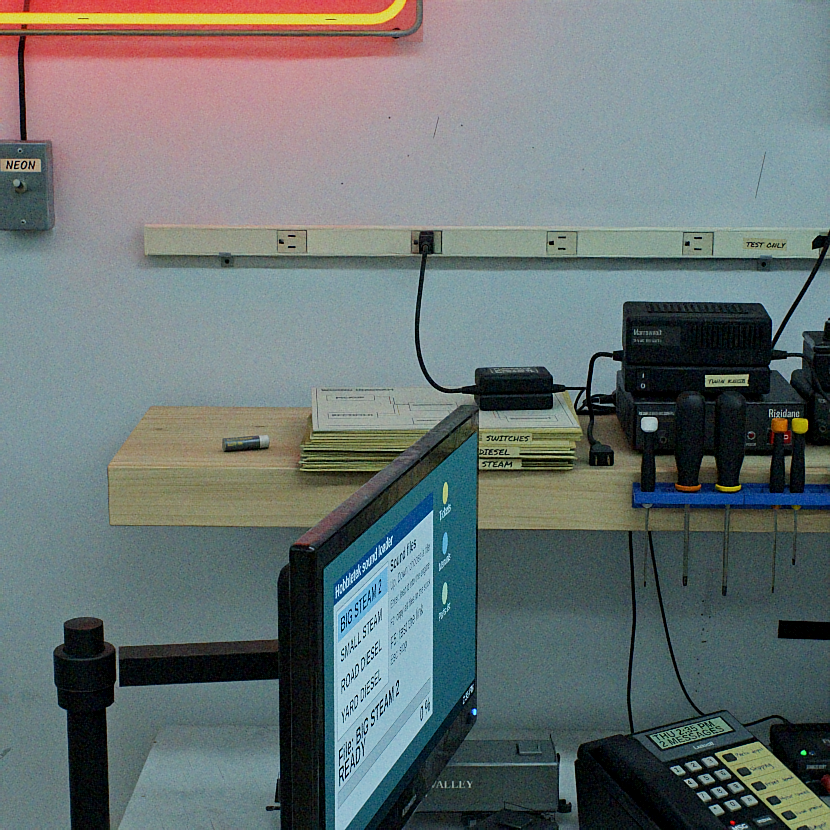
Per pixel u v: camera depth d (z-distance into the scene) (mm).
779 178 2298
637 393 2147
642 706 2439
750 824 2058
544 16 2267
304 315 2349
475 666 2039
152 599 2430
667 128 2290
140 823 2181
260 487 2079
